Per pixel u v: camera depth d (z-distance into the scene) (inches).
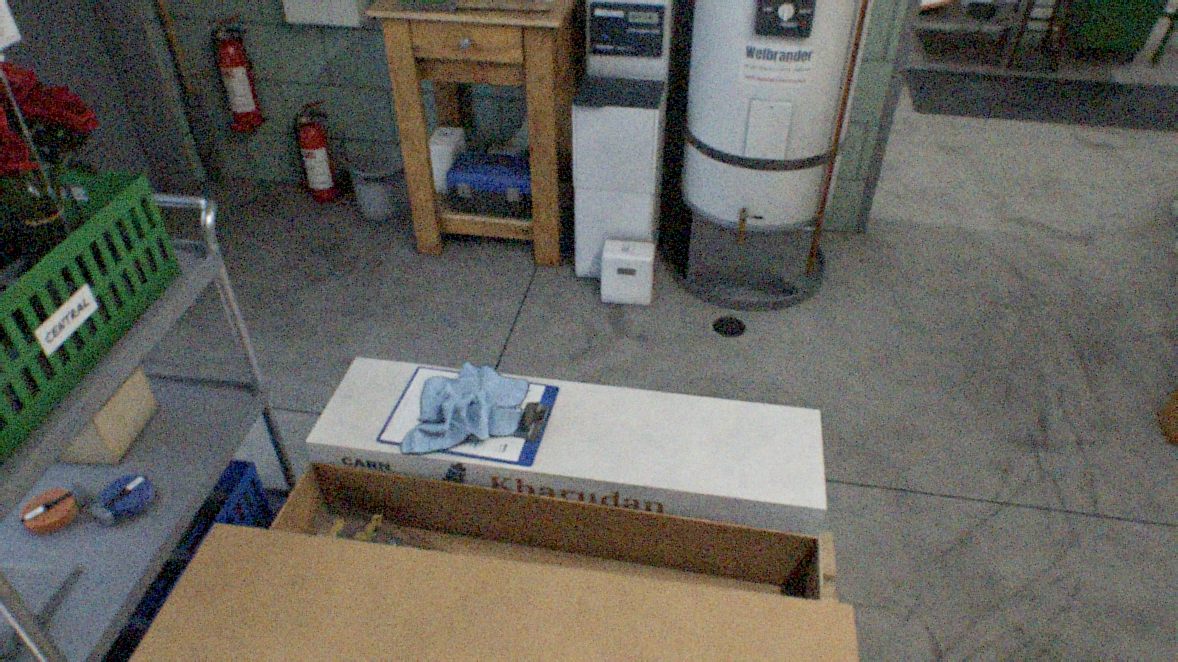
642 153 102.66
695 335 106.50
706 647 45.43
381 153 130.45
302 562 49.85
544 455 62.48
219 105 131.80
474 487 62.36
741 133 96.52
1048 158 144.92
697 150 102.54
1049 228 126.72
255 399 67.44
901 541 81.19
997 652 71.98
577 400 67.19
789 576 61.84
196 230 126.93
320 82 126.10
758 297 112.43
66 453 62.52
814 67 90.70
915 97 165.10
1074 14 180.11
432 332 107.13
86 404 47.89
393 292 114.08
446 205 120.20
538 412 64.94
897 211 130.83
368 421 65.37
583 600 47.75
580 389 68.22
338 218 129.61
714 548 61.47
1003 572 78.37
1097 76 174.16
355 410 66.35
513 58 100.23
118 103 125.17
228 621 46.76
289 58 124.52
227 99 127.11
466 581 48.77
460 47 100.56
